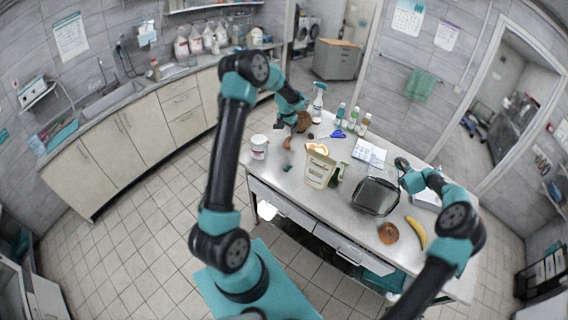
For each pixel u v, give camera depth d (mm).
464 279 549
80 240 1136
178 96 1613
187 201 1633
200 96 1842
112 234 1280
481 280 1126
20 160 625
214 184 415
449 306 1029
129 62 1385
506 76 2616
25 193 725
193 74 1615
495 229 1520
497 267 1176
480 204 1795
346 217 771
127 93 1468
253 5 2172
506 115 2271
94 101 1210
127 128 1309
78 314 672
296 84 3420
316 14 4390
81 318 663
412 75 1591
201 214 406
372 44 1725
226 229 409
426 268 296
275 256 1383
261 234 1498
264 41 2268
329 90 3362
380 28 1560
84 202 1137
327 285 1247
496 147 2557
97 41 962
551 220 875
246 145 2187
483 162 2439
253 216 1446
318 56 3639
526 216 1246
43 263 780
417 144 2093
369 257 751
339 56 3381
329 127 1187
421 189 622
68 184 945
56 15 433
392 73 1803
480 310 912
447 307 1027
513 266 1122
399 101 1948
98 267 1038
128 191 1616
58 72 759
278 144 1043
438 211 798
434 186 516
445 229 311
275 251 1411
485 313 871
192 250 419
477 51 1031
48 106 798
